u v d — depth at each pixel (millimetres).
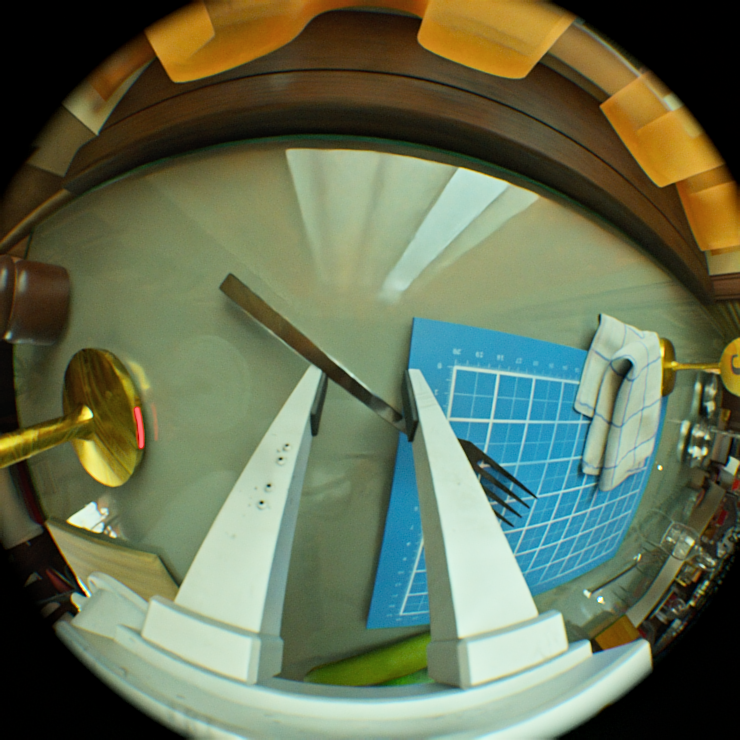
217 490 127
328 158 119
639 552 201
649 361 119
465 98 95
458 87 94
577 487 145
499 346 128
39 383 101
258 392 126
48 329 83
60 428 67
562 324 142
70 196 111
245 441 127
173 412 121
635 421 130
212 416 124
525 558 145
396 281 129
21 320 56
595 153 108
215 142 105
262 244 120
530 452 136
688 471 207
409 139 118
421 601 138
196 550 128
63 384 91
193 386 122
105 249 105
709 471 1061
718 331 204
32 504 316
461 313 134
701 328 182
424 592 138
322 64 84
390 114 97
